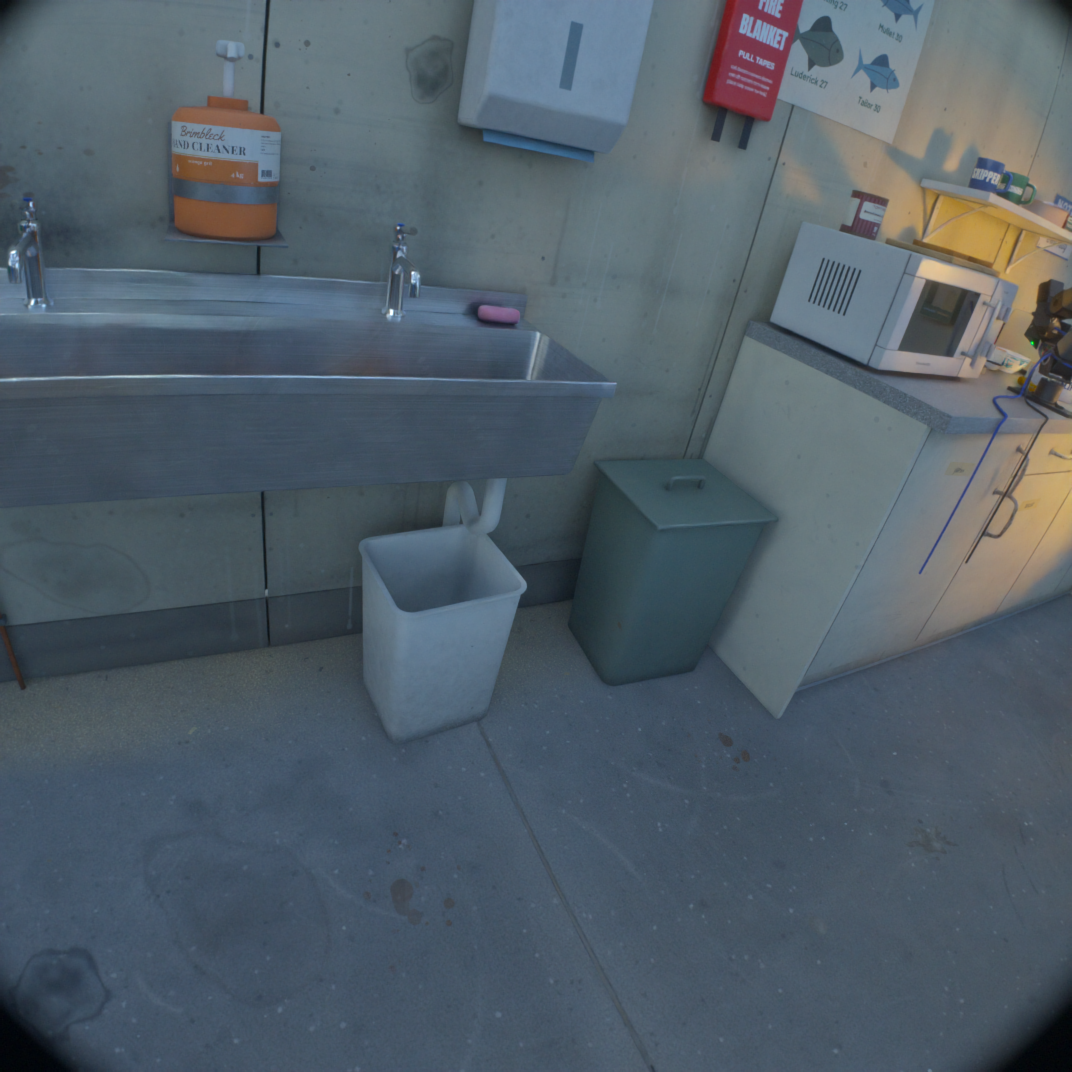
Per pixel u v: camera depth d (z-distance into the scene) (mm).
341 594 1568
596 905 1157
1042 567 2082
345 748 1361
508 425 1043
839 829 1394
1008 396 1515
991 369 1868
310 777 1282
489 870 1183
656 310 1527
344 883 1106
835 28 1315
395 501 1494
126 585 1308
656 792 1410
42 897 945
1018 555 1896
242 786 1230
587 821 1315
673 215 1409
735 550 1545
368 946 1018
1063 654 2209
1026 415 1388
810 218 1577
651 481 1573
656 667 1701
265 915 1025
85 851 1038
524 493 1650
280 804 1215
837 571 1478
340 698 1478
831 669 1826
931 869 1326
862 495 1405
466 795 1318
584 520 1798
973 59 1520
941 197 1729
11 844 1005
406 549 1425
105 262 993
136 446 808
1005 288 1427
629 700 1646
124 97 882
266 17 1074
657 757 1499
